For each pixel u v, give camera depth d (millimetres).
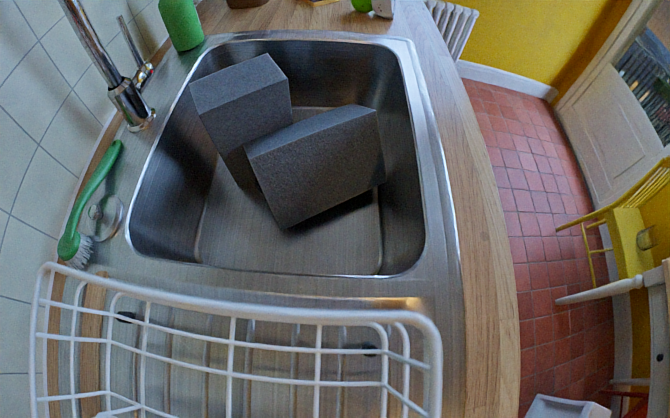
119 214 257
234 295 240
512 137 1577
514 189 1395
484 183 310
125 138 312
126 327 214
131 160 296
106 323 212
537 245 1242
